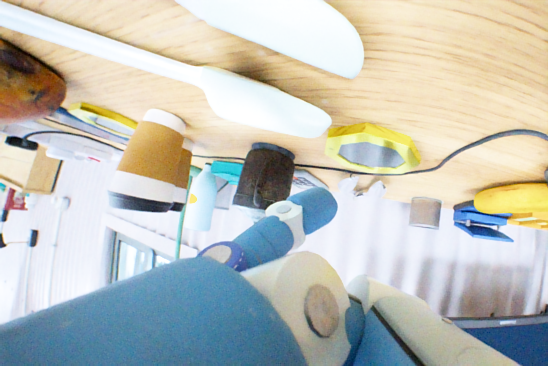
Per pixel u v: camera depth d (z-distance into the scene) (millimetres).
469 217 344
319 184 365
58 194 489
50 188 467
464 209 358
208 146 226
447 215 506
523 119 96
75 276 435
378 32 64
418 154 180
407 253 502
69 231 460
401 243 494
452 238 491
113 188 92
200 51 67
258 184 168
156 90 92
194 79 78
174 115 131
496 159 160
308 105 99
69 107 88
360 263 484
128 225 472
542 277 480
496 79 75
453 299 486
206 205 315
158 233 479
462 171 209
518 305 474
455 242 496
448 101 102
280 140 194
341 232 491
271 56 78
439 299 472
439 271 488
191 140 203
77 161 524
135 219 487
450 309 483
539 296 472
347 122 146
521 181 196
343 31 57
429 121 127
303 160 258
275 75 93
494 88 81
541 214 285
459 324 304
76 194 498
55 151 149
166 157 128
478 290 489
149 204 116
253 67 85
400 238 493
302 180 332
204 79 71
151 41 53
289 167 224
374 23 59
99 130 140
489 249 497
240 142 206
